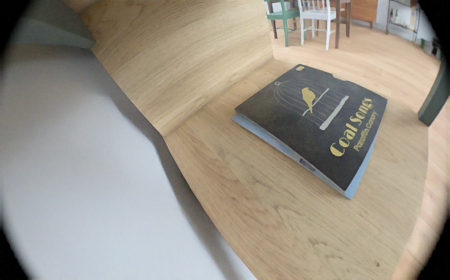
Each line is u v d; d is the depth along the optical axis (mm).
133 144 295
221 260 228
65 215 58
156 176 296
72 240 51
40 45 81
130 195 161
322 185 198
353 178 171
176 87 364
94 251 61
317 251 143
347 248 125
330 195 183
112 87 403
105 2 152
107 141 191
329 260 127
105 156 162
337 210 165
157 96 345
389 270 66
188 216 284
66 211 61
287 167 242
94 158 136
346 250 124
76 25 102
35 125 62
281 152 265
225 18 325
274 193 223
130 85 287
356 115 231
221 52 383
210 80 415
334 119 248
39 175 51
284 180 230
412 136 148
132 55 254
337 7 881
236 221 215
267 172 251
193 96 411
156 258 112
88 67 265
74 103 145
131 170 210
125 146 247
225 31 350
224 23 333
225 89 466
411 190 108
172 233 180
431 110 106
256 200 227
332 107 267
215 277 161
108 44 208
